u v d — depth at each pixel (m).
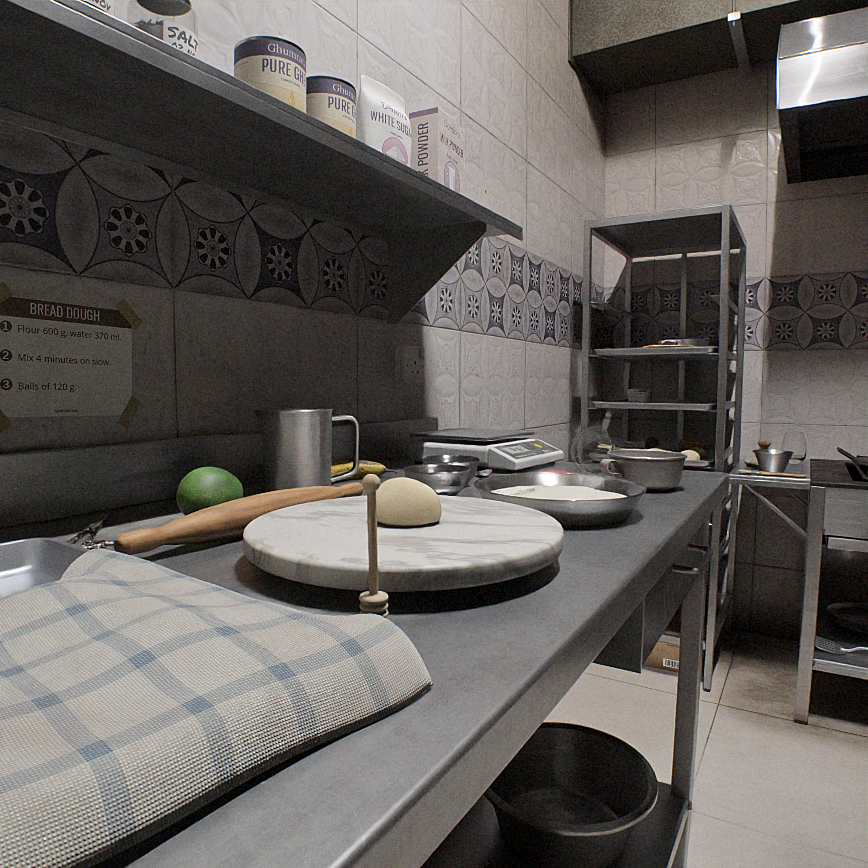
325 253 1.226
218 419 1.023
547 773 1.277
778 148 2.402
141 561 0.467
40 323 0.772
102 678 0.272
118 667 0.280
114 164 0.845
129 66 0.623
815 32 1.794
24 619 0.332
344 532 0.565
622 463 0.996
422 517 0.583
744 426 2.545
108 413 0.857
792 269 2.410
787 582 2.492
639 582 0.579
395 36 1.387
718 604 2.642
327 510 0.664
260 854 0.217
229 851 0.218
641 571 0.584
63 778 0.208
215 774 0.243
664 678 2.180
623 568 0.574
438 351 1.608
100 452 0.814
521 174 2.002
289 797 0.250
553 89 2.214
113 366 0.860
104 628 0.325
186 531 0.614
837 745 1.728
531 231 2.089
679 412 2.636
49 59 0.601
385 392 1.419
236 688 0.275
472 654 0.390
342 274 1.273
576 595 0.501
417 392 1.532
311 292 1.198
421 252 1.329
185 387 0.965
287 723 0.276
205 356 0.995
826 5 1.948
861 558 2.345
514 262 1.982
